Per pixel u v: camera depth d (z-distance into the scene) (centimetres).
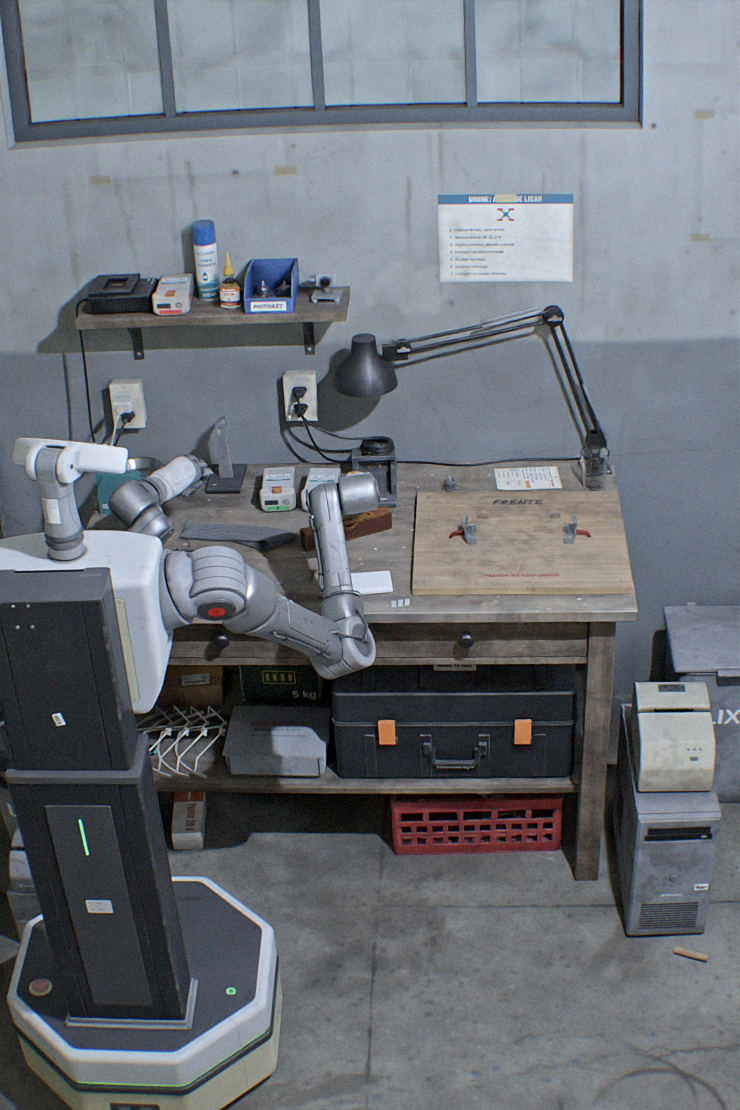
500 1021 312.9
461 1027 312.1
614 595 307.6
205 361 350.5
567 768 341.3
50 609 232.5
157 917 266.3
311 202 327.9
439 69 455.3
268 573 320.8
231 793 382.1
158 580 251.0
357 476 301.2
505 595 309.5
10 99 322.9
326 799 378.7
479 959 329.1
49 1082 294.9
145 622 247.6
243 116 323.1
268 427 358.9
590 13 441.9
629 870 327.2
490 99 459.7
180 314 328.0
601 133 315.0
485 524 330.4
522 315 329.8
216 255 330.8
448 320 341.4
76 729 245.2
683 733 315.6
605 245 329.0
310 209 328.8
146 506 301.9
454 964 328.2
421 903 345.4
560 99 458.0
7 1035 313.3
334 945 335.0
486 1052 305.6
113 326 329.6
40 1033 283.1
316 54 315.1
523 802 349.8
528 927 336.7
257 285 338.5
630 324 338.9
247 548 329.8
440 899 346.2
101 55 457.9
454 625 312.4
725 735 355.6
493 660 316.8
